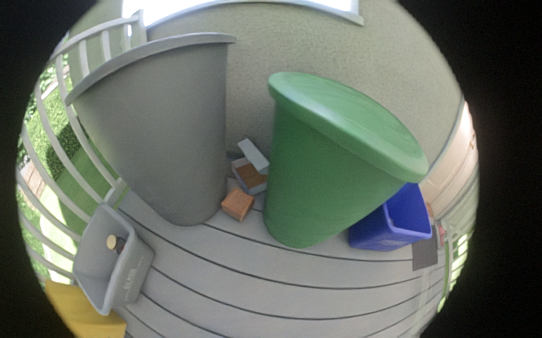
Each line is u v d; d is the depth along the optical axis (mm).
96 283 258
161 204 430
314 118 161
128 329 233
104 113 152
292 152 259
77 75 484
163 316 346
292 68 435
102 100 132
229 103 638
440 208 462
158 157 283
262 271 516
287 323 366
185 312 380
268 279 521
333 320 341
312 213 309
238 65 483
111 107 152
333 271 495
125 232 529
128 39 279
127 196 699
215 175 494
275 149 330
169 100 212
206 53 200
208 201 548
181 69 185
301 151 235
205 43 167
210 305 415
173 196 408
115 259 446
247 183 787
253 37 373
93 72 78
